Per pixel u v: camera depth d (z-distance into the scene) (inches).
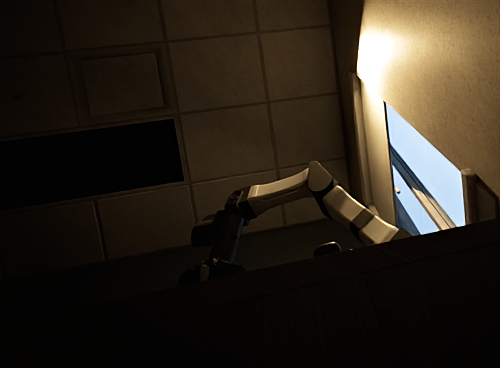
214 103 77.88
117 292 67.98
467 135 25.66
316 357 9.23
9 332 10.71
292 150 81.98
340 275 11.83
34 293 69.42
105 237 76.08
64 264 75.04
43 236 73.82
